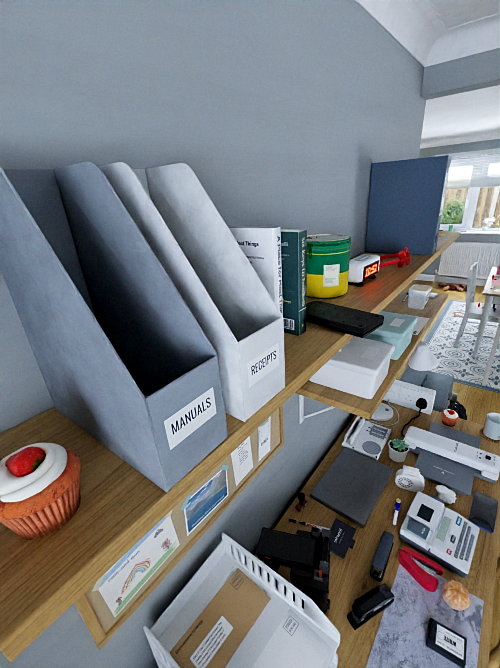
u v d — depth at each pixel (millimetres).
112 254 386
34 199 387
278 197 794
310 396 1036
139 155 492
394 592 936
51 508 274
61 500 278
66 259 429
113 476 340
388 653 816
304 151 842
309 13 742
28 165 386
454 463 1313
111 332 465
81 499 317
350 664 804
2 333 400
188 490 341
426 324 1442
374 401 964
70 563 261
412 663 797
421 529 1029
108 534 281
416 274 1021
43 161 397
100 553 267
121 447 348
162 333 383
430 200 1125
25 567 260
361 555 1037
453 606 872
